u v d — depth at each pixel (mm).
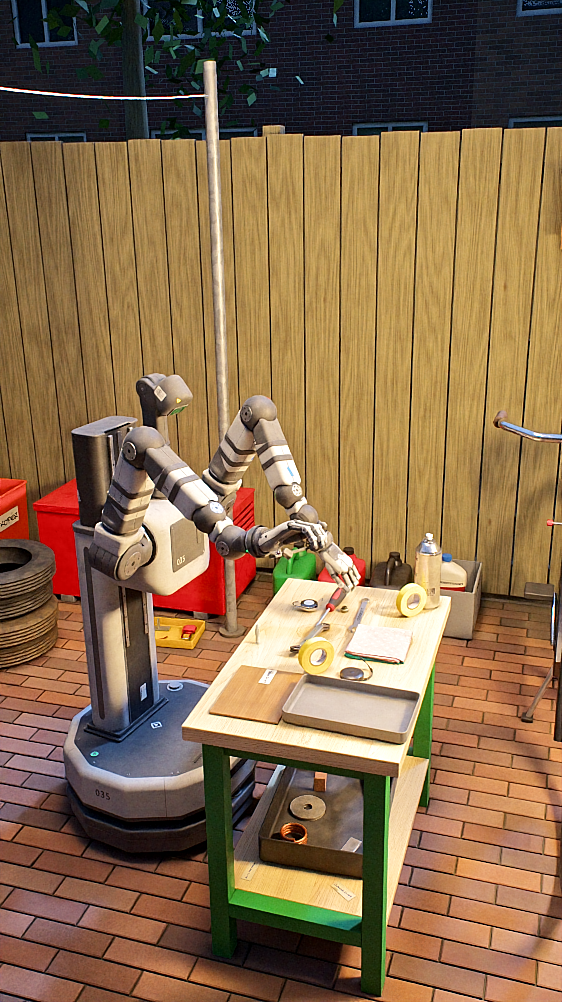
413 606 2312
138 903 2254
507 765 2745
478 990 2003
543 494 3571
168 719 2564
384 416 3659
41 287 3931
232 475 2390
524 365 3431
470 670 3261
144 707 2560
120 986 2029
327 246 3504
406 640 2165
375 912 1919
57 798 2635
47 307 3959
